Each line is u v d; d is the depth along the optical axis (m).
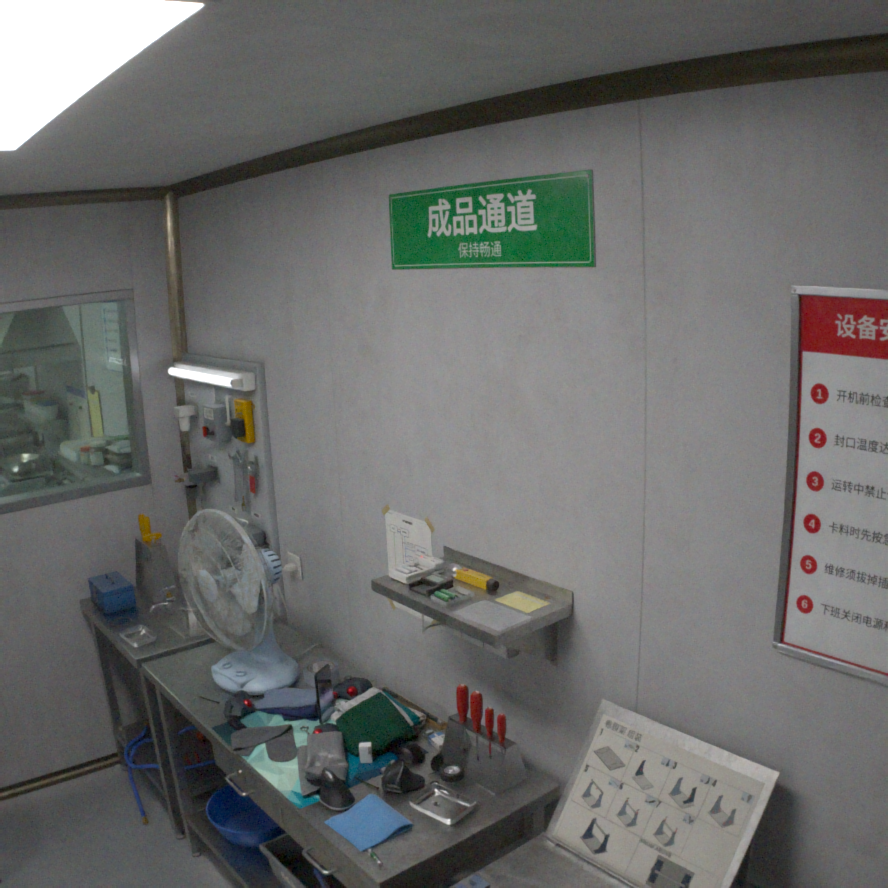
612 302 1.715
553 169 1.770
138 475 3.430
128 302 3.277
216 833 2.717
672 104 1.508
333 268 2.485
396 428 2.371
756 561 1.545
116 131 1.862
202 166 2.730
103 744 3.446
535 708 2.111
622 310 1.698
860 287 1.294
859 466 1.344
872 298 1.270
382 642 2.623
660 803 1.649
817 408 1.391
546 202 1.798
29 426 6.129
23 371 6.107
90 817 3.066
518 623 1.854
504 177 1.886
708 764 1.613
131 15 0.965
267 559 2.564
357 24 1.154
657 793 1.663
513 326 1.949
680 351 1.606
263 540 3.050
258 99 1.670
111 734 3.467
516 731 2.185
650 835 1.632
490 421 2.066
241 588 2.466
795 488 1.450
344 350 2.510
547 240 1.816
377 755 2.167
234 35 1.156
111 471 3.798
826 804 1.477
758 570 1.544
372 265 2.332
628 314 1.688
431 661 2.433
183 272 3.350
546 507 1.965
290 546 2.991
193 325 3.345
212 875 2.764
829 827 1.475
